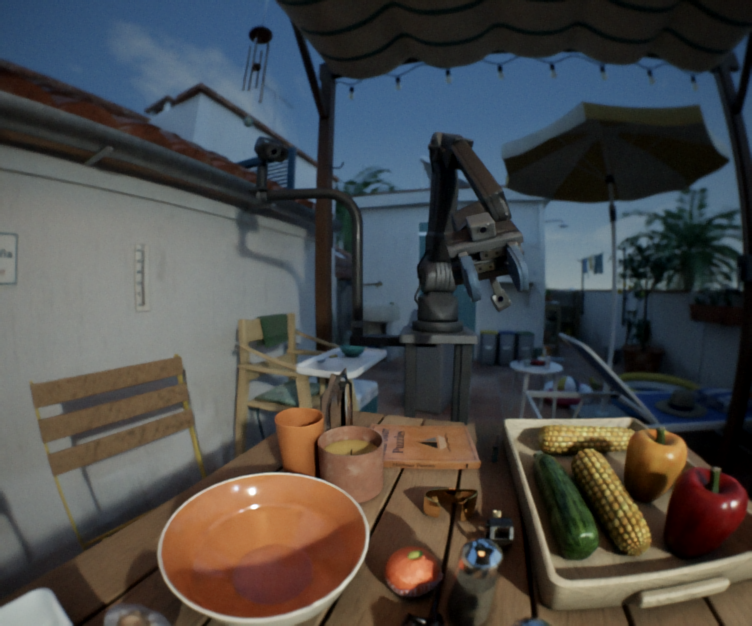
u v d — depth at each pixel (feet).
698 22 1.947
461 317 14.323
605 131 5.950
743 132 2.652
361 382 7.068
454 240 1.239
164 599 0.583
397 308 14.840
